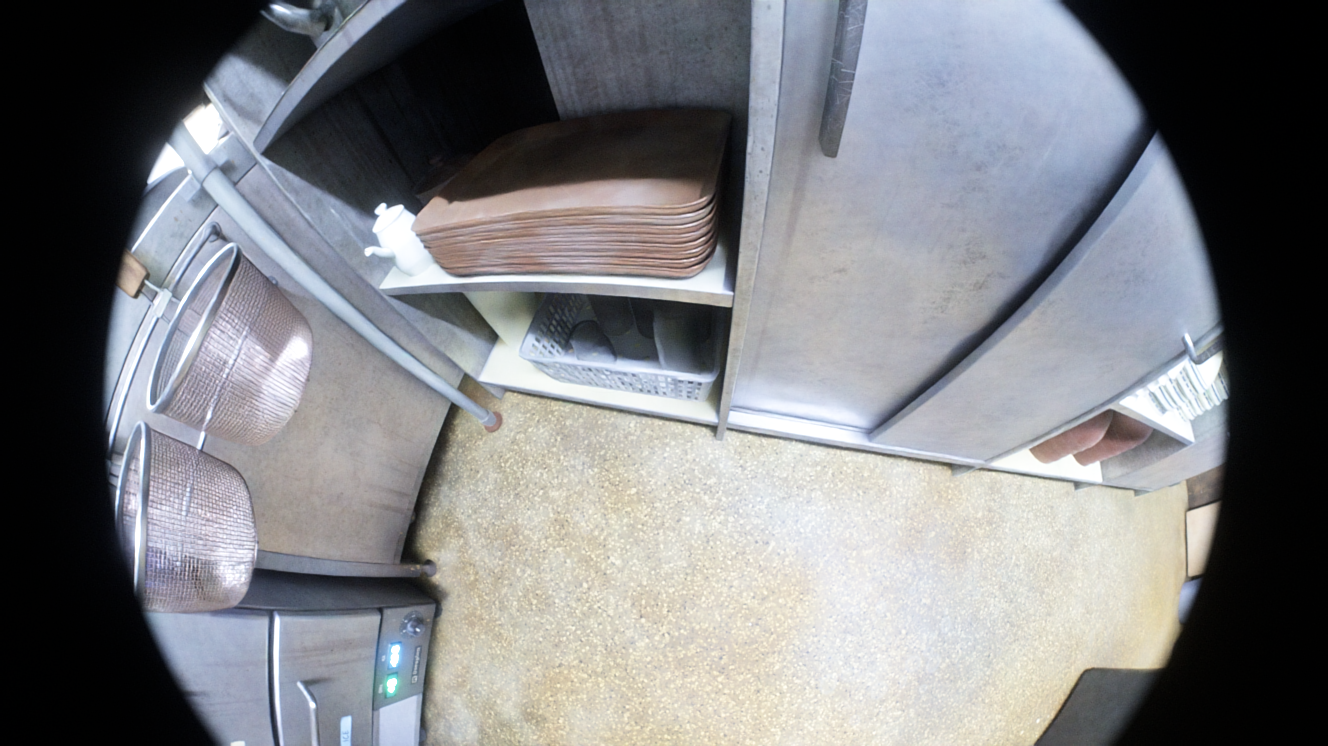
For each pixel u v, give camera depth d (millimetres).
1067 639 276
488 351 612
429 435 516
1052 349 168
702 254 235
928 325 240
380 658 301
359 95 182
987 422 310
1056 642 287
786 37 90
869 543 490
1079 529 377
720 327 449
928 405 321
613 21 191
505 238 242
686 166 241
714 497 559
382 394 402
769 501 546
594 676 445
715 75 239
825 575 480
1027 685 271
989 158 98
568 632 482
